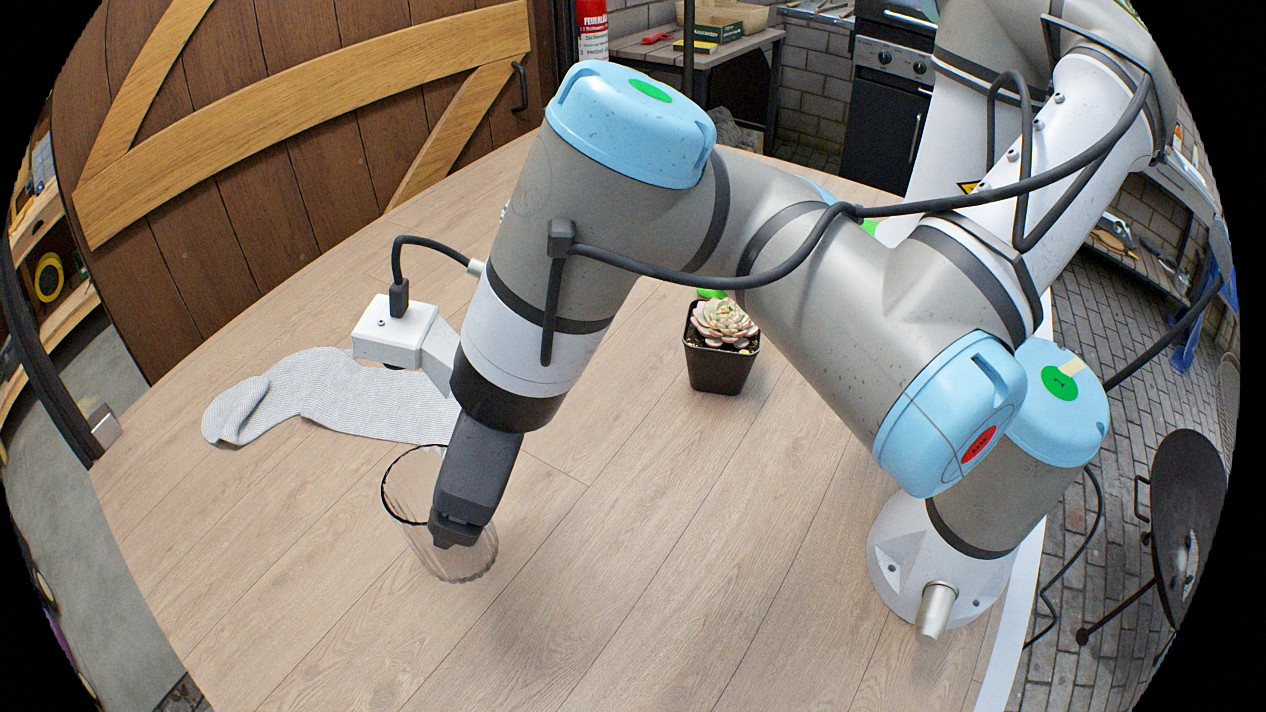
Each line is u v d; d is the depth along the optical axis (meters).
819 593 0.397
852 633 0.370
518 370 0.251
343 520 0.452
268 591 0.396
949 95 0.261
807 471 0.480
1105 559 1.145
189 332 0.814
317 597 0.397
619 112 0.179
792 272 0.212
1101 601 1.050
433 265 0.726
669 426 0.523
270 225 0.853
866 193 0.852
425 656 0.368
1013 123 0.244
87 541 1.228
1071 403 0.252
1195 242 1.698
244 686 0.331
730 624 0.384
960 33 0.232
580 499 0.469
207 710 0.938
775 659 0.362
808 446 0.499
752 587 0.405
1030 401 0.256
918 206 0.191
